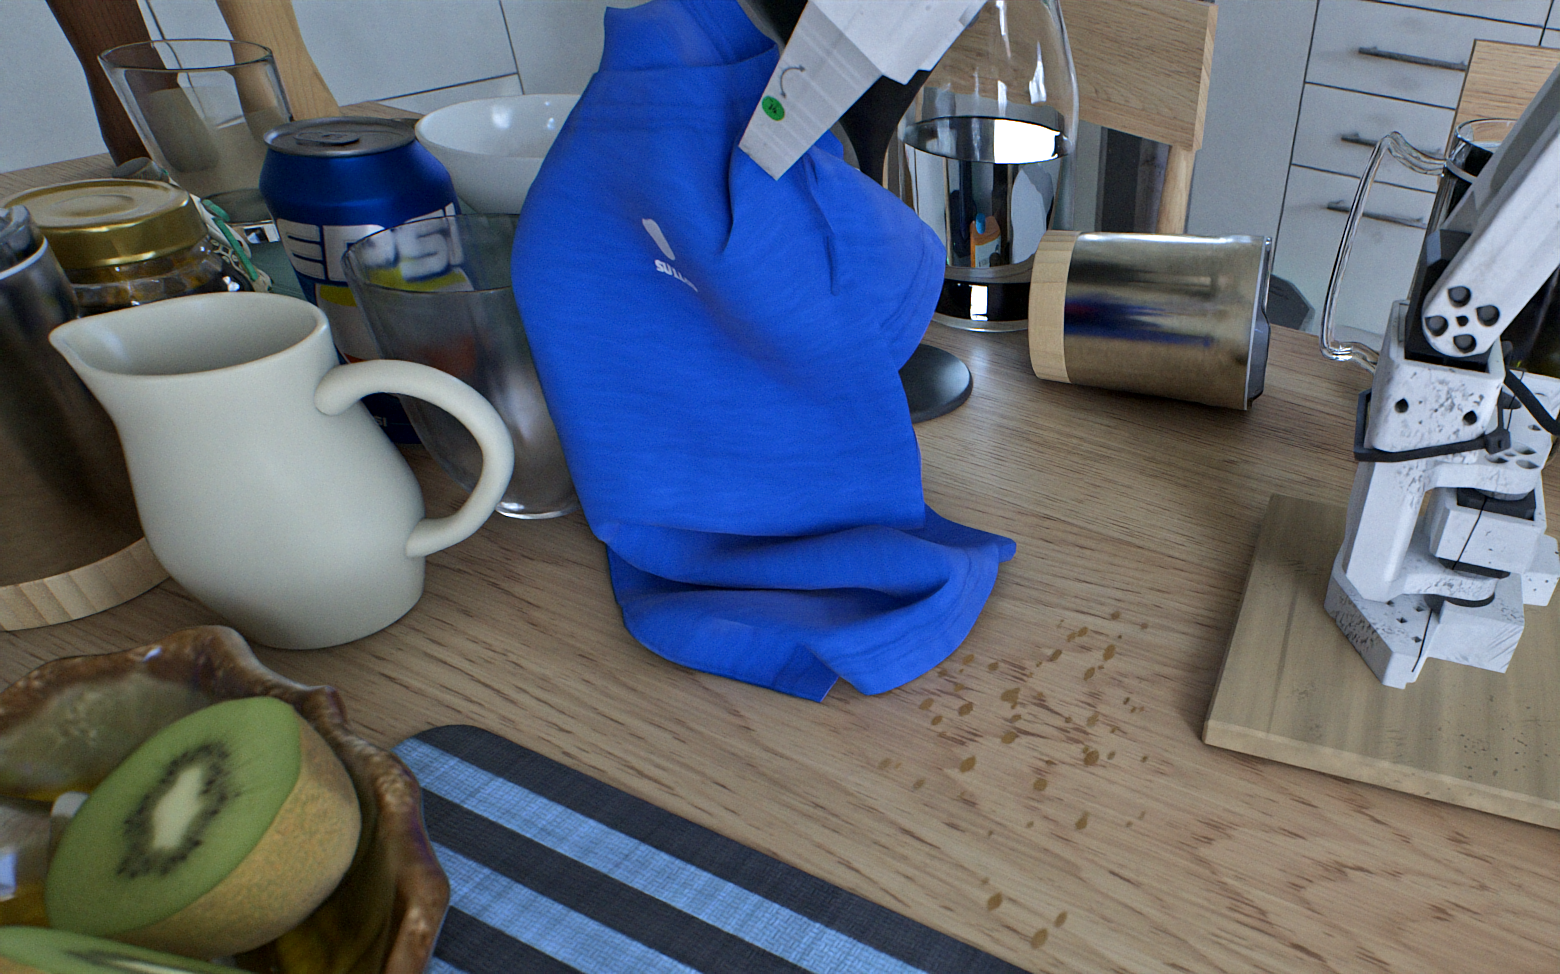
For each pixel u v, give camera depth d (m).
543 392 0.356
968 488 0.466
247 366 0.295
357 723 0.330
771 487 0.382
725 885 0.292
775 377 0.380
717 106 0.338
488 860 0.292
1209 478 0.491
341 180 0.380
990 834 0.317
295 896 0.218
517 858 0.293
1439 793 0.338
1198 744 0.354
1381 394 0.317
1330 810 0.336
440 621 0.369
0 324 0.307
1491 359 0.314
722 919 0.284
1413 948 0.298
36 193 0.382
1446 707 0.360
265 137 0.385
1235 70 2.016
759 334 0.356
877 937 0.283
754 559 0.373
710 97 0.336
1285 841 0.324
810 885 0.294
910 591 0.372
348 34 1.776
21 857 0.257
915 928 0.286
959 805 0.324
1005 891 0.301
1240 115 2.058
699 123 0.333
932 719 0.352
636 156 0.328
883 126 0.448
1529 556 0.347
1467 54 1.849
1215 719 0.346
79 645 0.346
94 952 0.184
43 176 0.657
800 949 0.278
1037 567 0.425
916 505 0.398
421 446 0.449
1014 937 0.289
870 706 0.355
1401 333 0.326
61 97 1.470
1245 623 0.387
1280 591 0.404
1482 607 0.370
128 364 0.317
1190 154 1.013
